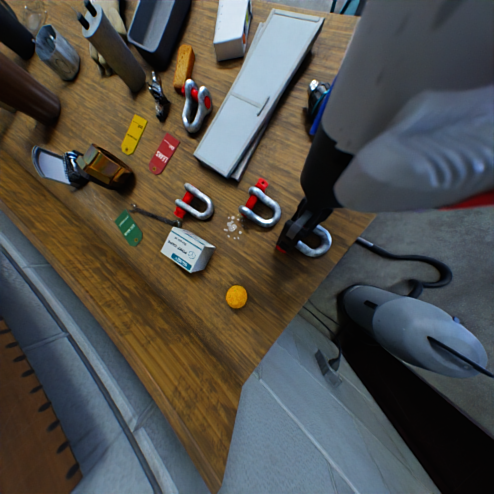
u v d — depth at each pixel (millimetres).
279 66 244
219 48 287
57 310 229
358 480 294
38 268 265
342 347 947
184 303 300
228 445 184
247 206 240
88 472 144
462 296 829
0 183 360
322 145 80
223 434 189
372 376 726
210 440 178
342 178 53
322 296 1011
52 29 409
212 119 305
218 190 292
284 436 267
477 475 428
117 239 366
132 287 297
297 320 895
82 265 278
